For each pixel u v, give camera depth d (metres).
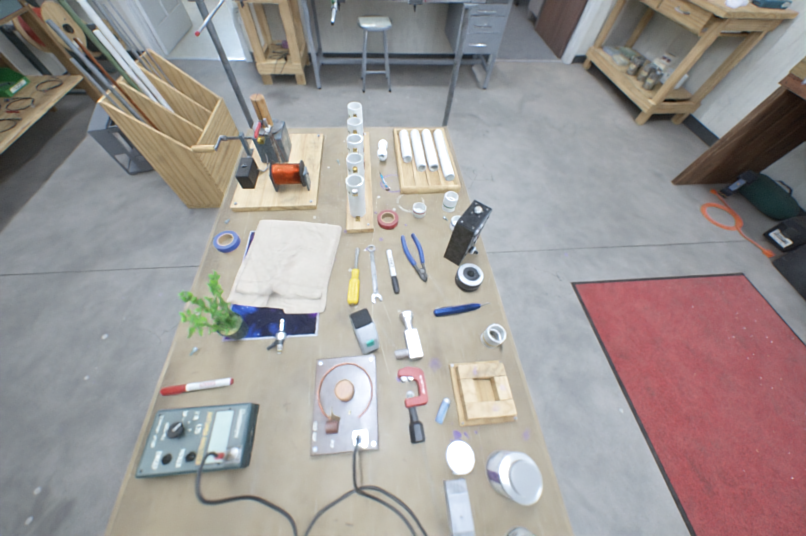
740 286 1.776
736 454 1.277
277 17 2.893
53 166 2.141
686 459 1.259
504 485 0.452
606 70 3.079
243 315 0.670
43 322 1.490
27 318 1.499
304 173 0.826
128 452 1.201
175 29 3.339
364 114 2.694
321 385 0.579
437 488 0.508
